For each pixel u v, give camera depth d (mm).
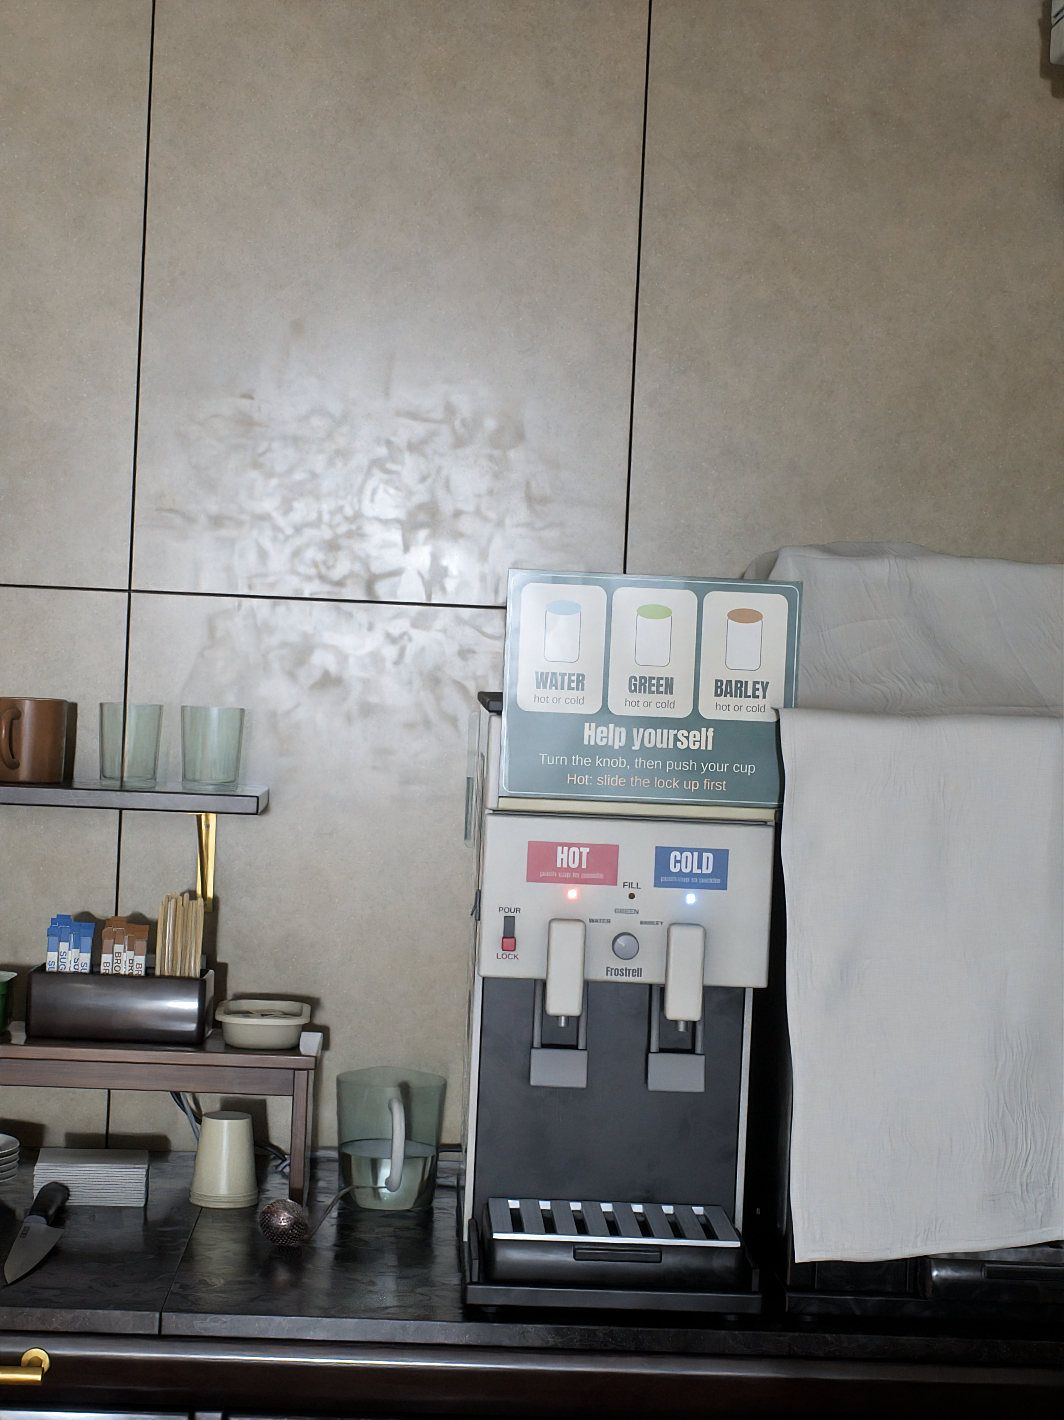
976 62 2974
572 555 2969
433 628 2964
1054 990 2294
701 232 2966
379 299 2953
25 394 2939
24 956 2954
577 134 2958
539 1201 2431
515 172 2956
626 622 2329
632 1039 2447
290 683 2959
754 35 2963
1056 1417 2296
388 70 2948
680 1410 2287
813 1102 2281
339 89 2946
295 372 2951
